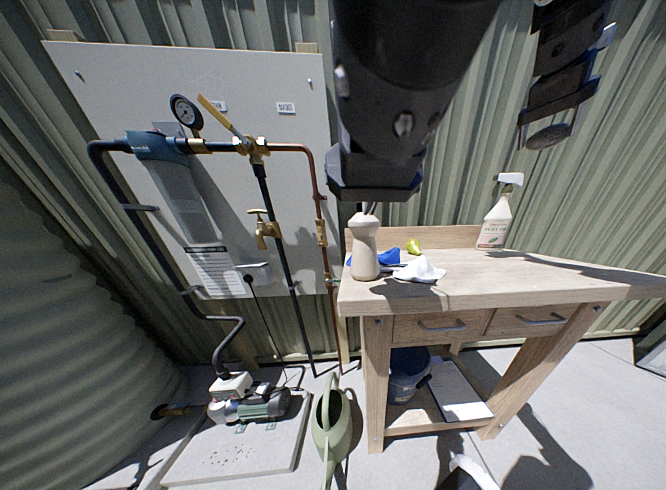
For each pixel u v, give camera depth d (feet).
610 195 2.704
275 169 1.959
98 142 1.542
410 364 2.626
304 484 2.089
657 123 2.283
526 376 1.733
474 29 0.228
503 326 1.322
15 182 2.011
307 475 2.164
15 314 1.484
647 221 2.984
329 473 1.921
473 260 1.658
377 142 0.373
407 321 1.210
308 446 2.446
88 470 1.943
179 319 3.156
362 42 0.245
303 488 2.058
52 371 1.636
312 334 3.624
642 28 1.790
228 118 1.722
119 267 2.574
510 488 2.024
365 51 0.251
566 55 0.946
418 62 0.245
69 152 1.938
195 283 2.557
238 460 2.172
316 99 1.709
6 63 1.604
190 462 2.163
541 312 1.281
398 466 2.226
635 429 2.560
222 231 2.235
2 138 1.765
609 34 0.976
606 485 2.031
